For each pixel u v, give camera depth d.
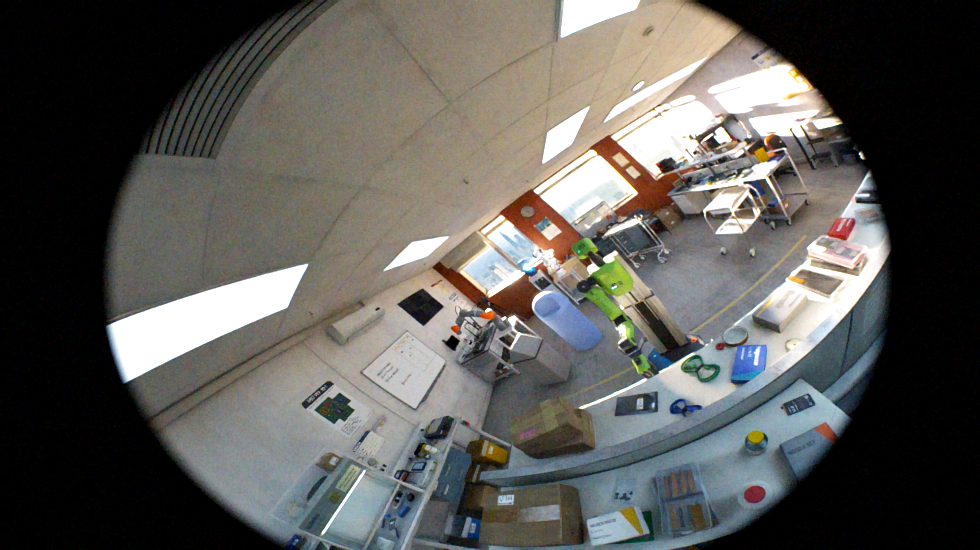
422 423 1.960
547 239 4.589
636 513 0.206
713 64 1.356
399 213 1.417
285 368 1.435
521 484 0.494
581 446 0.510
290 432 1.043
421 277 4.500
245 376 1.090
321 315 1.975
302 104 0.315
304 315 1.598
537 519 0.285
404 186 1.133
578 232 4.385
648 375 0.756
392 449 1.531
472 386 3.080
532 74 0.727
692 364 0.535
